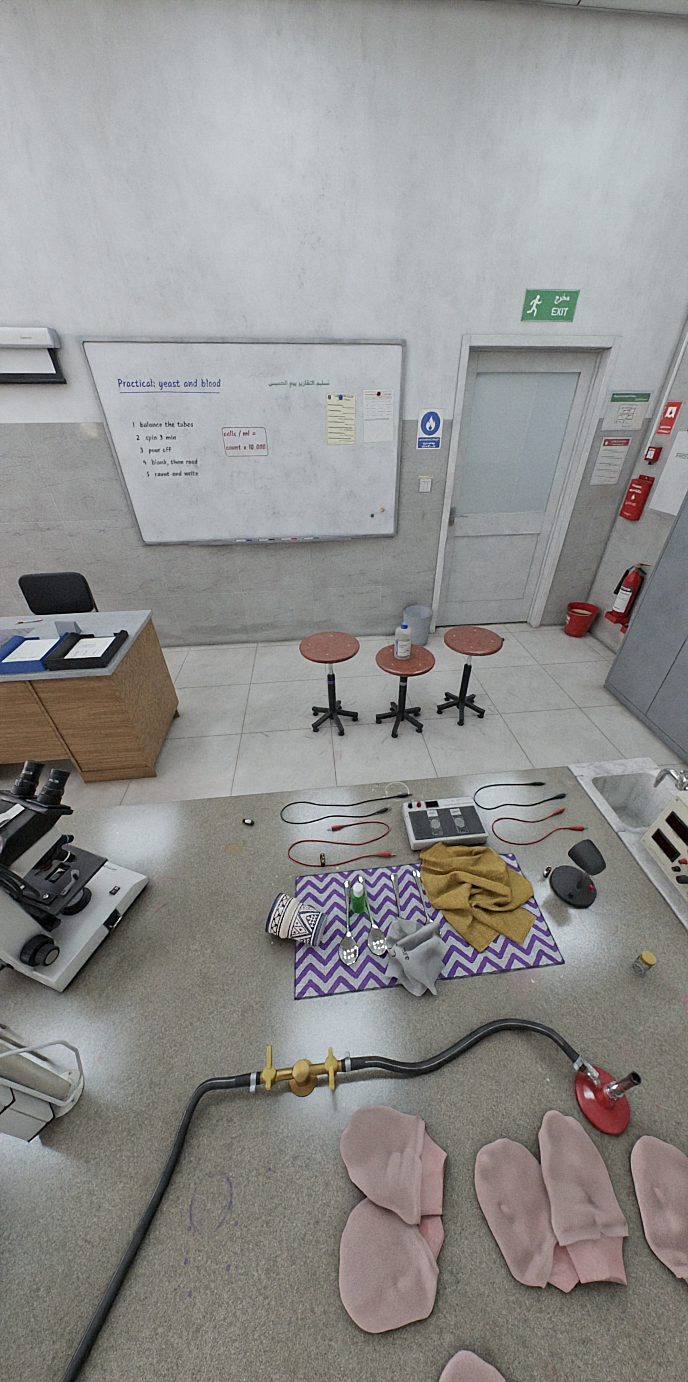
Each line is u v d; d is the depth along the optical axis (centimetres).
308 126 206.0
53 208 212.2
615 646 354.1
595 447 309.0
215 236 224.3
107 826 110.4
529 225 235.5
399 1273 52.9
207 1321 50.9
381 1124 63.6
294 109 202.5
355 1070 70.0
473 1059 71.1
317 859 102.3
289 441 283.0
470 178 222.4
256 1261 54.4
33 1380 47.9
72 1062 70.9
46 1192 59.3
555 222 236.0
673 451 268.9
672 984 80.1
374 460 295.8
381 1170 59.4
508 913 90.2
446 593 377.6
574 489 324.2
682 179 231.7
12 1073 56.5
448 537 347.2
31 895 75.4
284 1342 49.7
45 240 218.2
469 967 82.5
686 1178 58.9
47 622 234.1
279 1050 72.1
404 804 111.2
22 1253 55.0
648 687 269.5
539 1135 62.6
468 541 352.6
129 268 227.7
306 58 194.2
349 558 337.5
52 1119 63.5
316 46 192.6
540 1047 72.4
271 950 85.3
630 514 320.4
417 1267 53.3
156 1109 66.2
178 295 236.1
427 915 90.0
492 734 268.7
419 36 194.2
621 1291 52.5
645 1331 50.2
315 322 249.6
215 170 210.9
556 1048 72.2
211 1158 61.9
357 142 210.7
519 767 244.4
